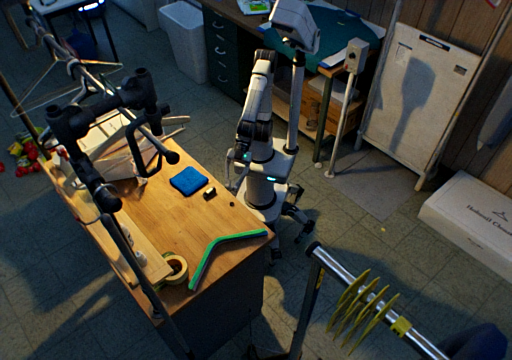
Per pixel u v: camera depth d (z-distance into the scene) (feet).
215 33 10.722
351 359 7.232
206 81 12.789
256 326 7.644
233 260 5.277
